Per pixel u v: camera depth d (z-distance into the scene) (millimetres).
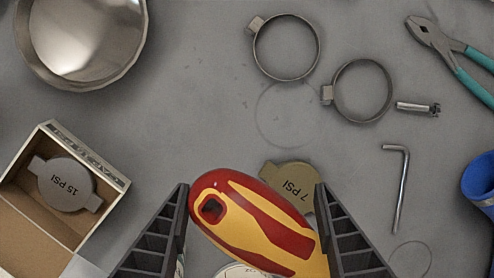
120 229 495
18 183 470
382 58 489
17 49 407
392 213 527
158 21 457
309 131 496
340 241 153
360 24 479
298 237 165
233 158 493
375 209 523
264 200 164
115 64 445
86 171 462
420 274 549
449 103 508
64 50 440
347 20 477
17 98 455
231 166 494
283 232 162
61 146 467
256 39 471
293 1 467
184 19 459
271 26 470
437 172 523
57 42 438
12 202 434
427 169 521
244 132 489
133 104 470
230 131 487
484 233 549
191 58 468
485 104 513
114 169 476
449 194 531
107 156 478
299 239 165
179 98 474
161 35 460
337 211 170
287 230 163
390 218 528
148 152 482
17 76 451
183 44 464
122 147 478
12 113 458
